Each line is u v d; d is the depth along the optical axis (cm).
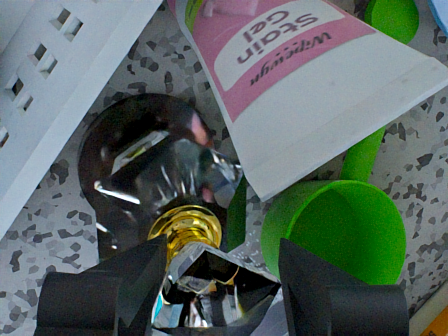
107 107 33.5
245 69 24.8
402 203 40.1
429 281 43.0
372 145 34.5
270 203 37.9
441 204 40.9
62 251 35.8
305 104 23.1
